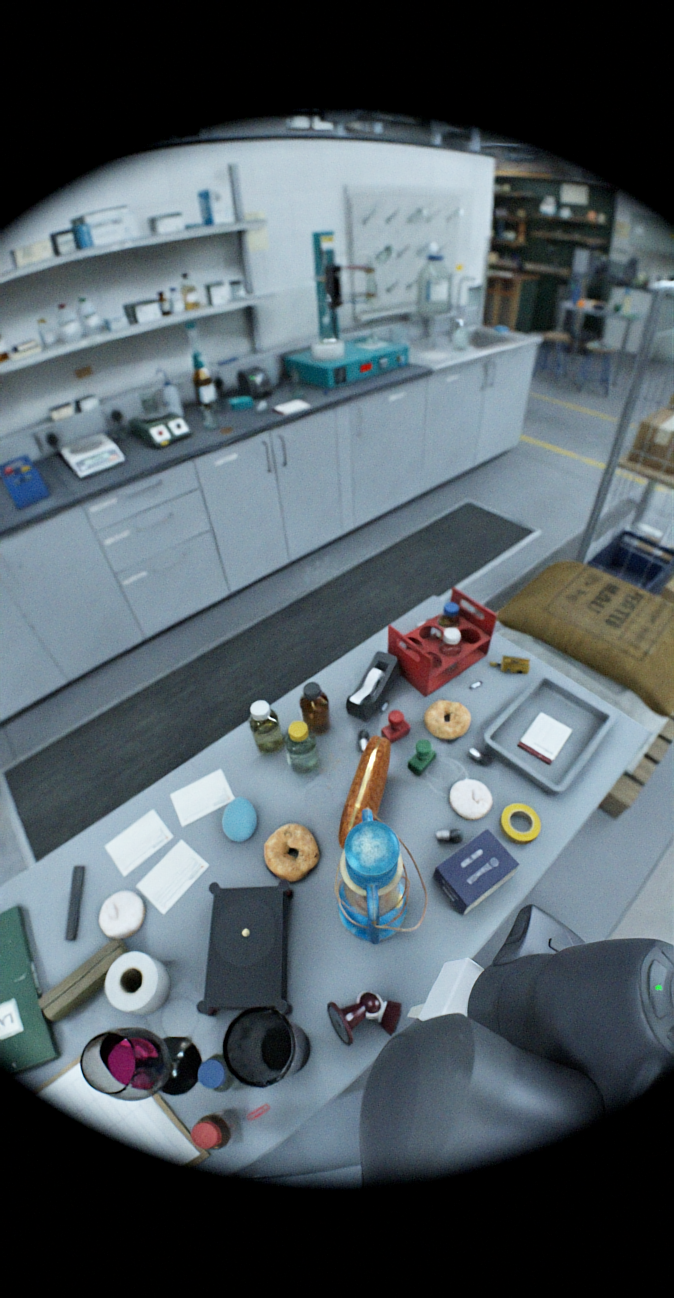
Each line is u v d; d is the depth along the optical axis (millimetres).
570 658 1602
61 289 1767
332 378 2308
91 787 1843
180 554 2169
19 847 1671
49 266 1517
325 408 2264
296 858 765
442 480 3215
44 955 680
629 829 1605
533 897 1477
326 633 2388
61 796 1818
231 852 797
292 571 2775
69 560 1832
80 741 2002
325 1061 581
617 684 1511
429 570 2703
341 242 2455
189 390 2278
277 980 614
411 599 2536
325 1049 591
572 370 5373
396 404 2555
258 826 827
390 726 923
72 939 689
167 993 638
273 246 2240
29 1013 603
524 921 372
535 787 848
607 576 1630
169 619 2323
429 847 785
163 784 894
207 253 2064
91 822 1737
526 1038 274
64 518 1732
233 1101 547
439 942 681
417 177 2473
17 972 644
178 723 2046
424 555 2807
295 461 2320
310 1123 1079
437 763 895
